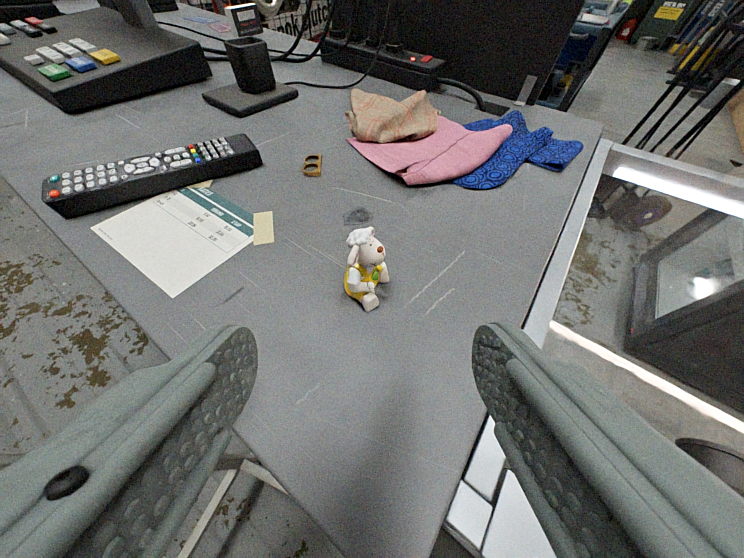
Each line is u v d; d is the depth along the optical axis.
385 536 0.124
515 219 0.269
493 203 0.284
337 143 0.347
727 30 1.213
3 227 1.470
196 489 0.058
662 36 4.657
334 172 0.306
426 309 0.199
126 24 0.466
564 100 1.471
